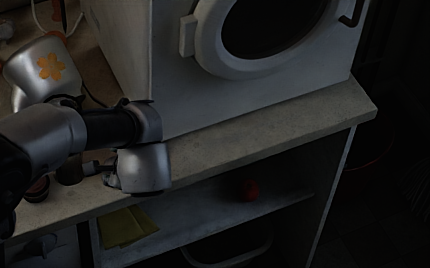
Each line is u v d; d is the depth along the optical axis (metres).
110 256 2.008
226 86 1.612
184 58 1.485
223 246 2.567
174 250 2.551
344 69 1.762
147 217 2.083
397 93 3.000
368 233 2.636
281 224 2.489
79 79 1.649
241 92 1.652
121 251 2.019
